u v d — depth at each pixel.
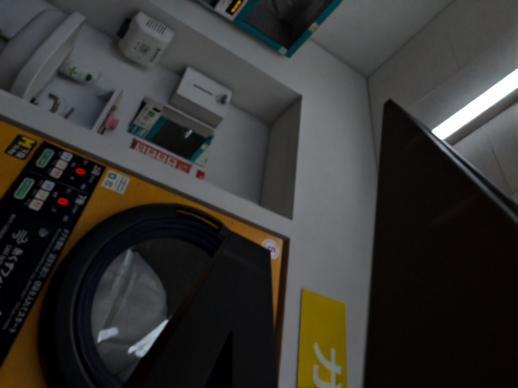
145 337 1.388
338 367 1.602
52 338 1.064
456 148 2.189
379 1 2.922
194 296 0.077
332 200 2.182
